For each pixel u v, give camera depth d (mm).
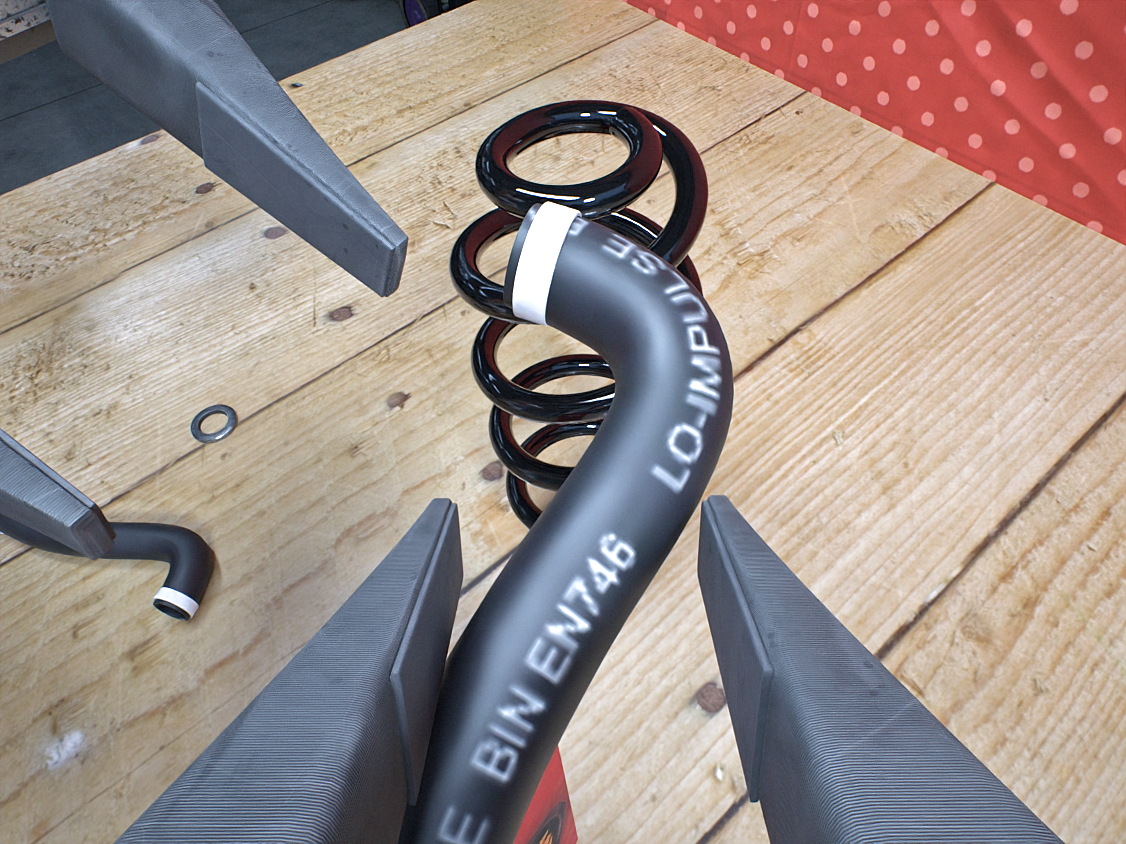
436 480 525
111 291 655
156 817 71
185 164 767
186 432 558
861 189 703
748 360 581
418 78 852
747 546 120
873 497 504
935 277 629
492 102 816
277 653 453
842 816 72
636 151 270
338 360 596
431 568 117
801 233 668
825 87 787
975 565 472
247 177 157
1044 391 552
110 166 769
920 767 76
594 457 138
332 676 91
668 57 860
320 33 2489
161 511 517
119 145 2131
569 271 149
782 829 89
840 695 87
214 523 510
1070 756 404
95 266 675
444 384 577
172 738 426
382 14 2555
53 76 2380
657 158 271
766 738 96
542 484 364
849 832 70
